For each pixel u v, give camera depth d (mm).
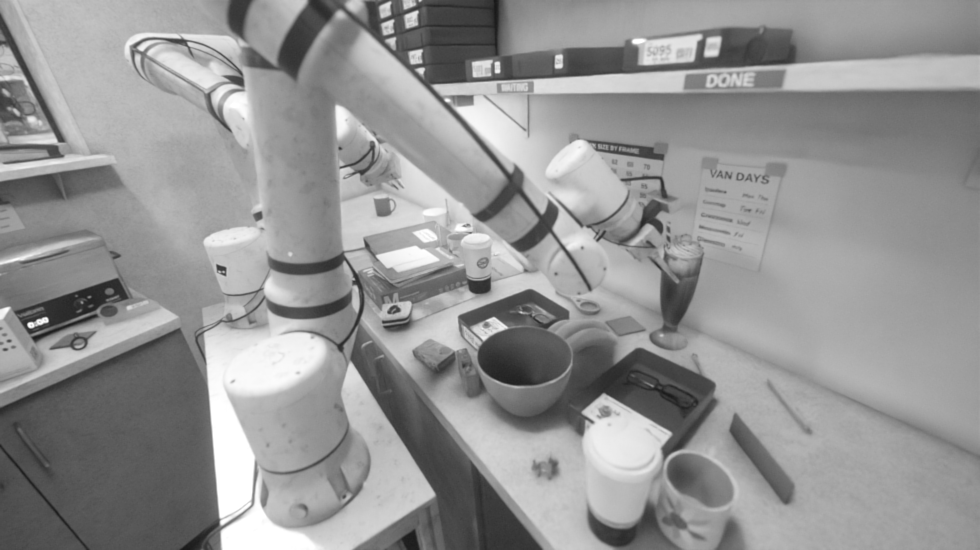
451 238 1414
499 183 555
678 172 905
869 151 637
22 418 973
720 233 867
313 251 691
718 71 543
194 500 1362
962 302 603
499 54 1281
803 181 720
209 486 1396
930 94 568
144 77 1093
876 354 708
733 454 666
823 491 600
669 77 599
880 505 577
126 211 1503
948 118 561
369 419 886
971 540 529
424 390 847
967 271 590
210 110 936
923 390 671
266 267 1255
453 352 919
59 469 1050
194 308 1764
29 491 1010
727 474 529
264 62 558
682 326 1003
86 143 1377
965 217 576
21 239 1296
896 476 615
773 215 775
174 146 1586
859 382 742
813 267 747
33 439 997
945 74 385
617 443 496
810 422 716
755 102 744
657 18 850
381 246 1511
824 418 722
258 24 431
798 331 801
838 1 621
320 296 723
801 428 705
